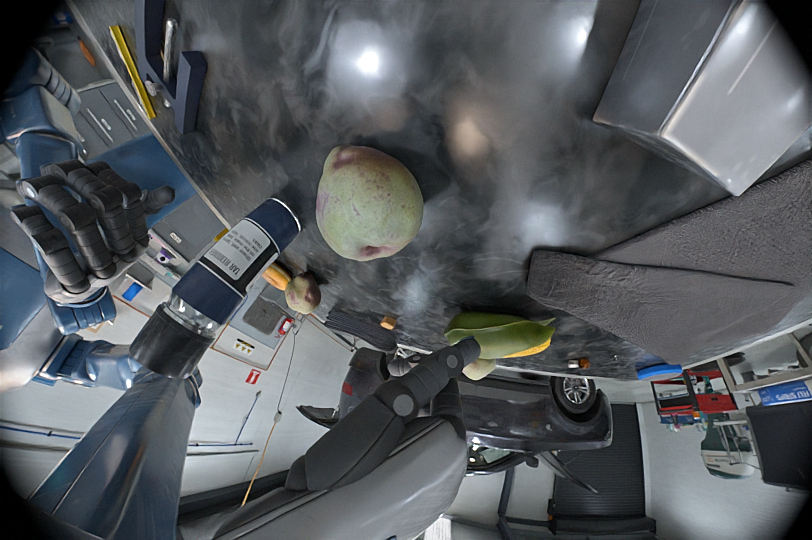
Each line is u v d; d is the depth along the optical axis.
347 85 0.074
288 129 0.103
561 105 0.054
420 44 0.051
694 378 0.672
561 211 0.099
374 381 2.555
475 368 0.272
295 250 0.257
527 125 0.069
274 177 0.147
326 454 0.059
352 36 0.051
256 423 2.416
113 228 0.058
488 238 0.141
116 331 0.686
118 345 0.149
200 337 0.099
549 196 0.095
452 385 0.124
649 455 2.429
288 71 0.066
